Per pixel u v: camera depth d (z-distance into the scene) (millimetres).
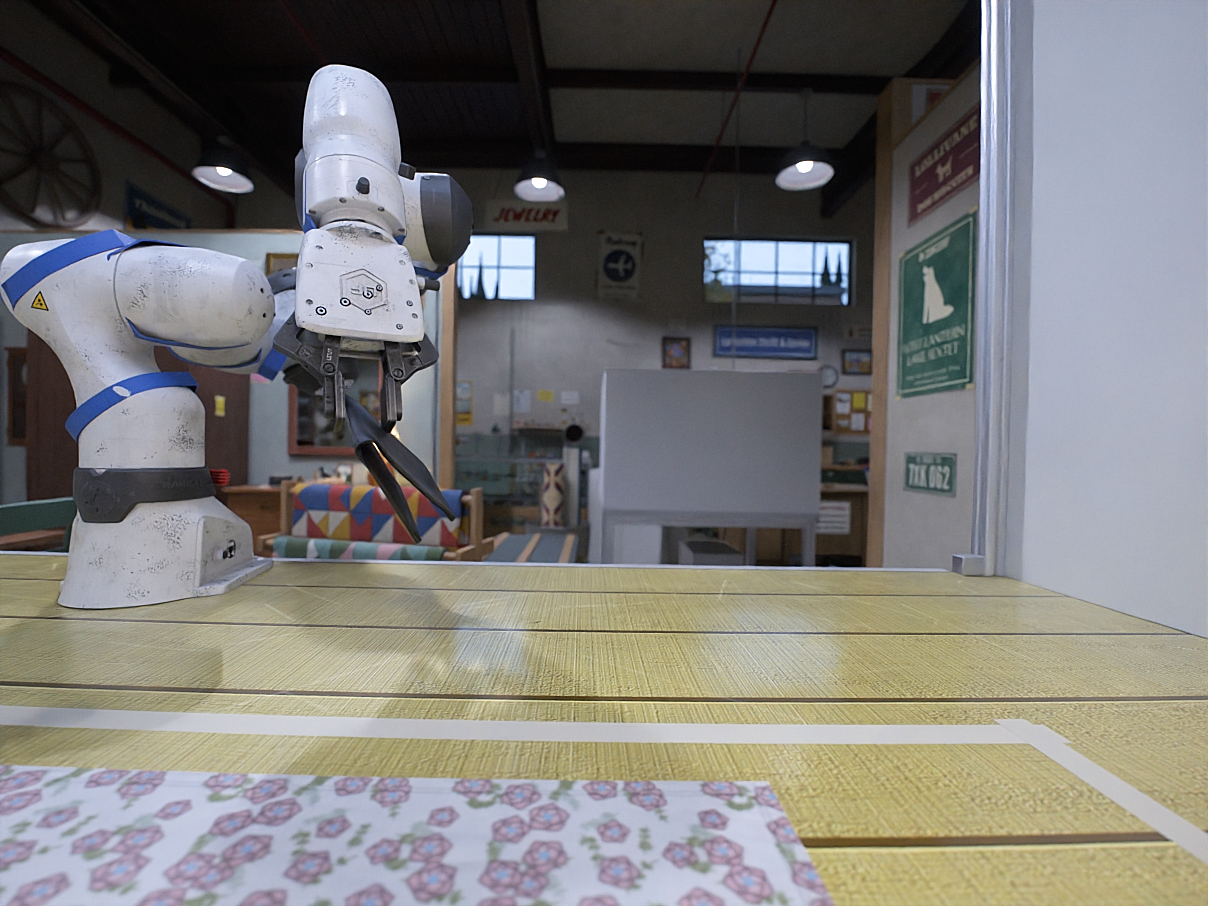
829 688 378
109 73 4960
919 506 2004
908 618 542
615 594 615
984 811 247
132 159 5259
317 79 480
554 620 518
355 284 439
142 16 4130
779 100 5288
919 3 4032
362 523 1878
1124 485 570
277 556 1840
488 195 6807
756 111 5472
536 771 275
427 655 424
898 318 2164
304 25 4457
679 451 2687
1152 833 231
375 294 445
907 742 307
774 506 2693
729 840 226
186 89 4621
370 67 4949
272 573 675
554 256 6816
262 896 191
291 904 189
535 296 6826
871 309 6809
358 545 1785
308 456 3766
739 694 367
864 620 534
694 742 305
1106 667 419
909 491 2071
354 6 4254
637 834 229
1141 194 554
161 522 547
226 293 552
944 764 286
